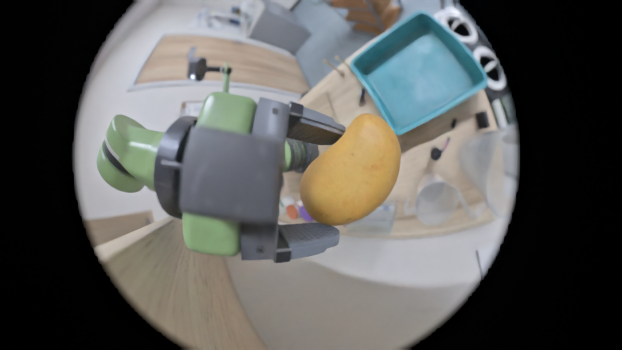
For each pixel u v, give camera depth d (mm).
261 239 56
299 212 539
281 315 107
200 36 783
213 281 83
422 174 227
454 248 72
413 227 203
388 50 227
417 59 174
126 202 254
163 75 528
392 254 181
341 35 1073
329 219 89
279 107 72
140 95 395
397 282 104
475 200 89
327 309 108
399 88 242
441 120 171
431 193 204
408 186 260
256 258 52
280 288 185
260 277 231
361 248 259
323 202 86
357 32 914
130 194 289
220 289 86
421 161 229
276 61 1404
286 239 74
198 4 725
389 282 114
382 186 66
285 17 1071
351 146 76
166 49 524
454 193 148
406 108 240
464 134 122
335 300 124
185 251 60
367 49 237
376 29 706
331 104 428
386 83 267
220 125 56
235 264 296
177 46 604
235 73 972
